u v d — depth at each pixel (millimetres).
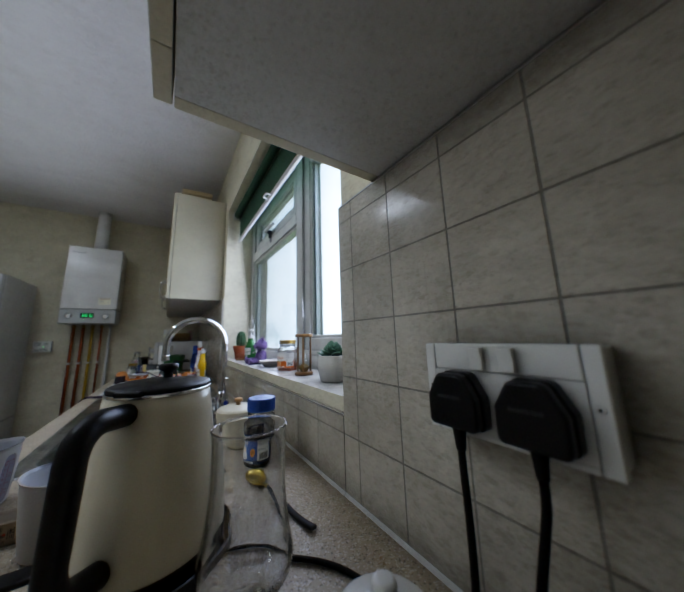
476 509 270
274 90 285
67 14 1026
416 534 328
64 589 210
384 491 380
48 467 385
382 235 424
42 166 1895
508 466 248
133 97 1381
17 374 2152
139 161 1872
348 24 227
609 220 202
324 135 351
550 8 220
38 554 204
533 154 249
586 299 210
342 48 246
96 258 2412
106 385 1714
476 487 271
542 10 221
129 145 1717
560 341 222
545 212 238
